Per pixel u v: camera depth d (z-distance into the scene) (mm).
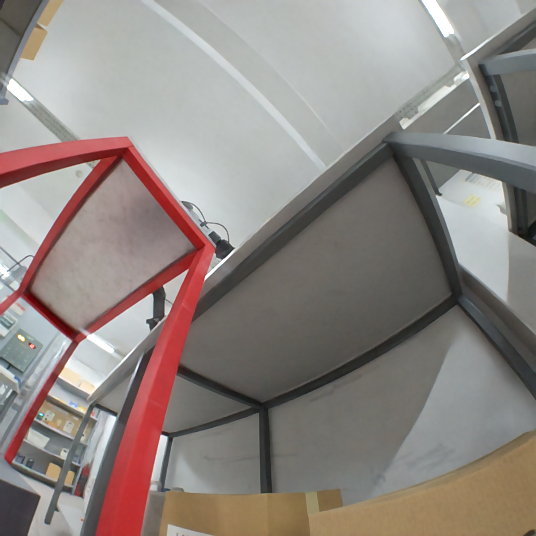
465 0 1172
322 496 345
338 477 614
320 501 330
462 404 502
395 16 1489
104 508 111
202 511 297
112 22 1399
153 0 1049
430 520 118
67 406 2605
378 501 192
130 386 645
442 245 559
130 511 116
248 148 2390
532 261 452
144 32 1544
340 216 540
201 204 2726
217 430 1230
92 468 2216
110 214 525
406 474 476
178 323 333
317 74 1947
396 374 754
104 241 566
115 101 1934
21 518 71
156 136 2228
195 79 1924
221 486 887
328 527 180
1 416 1011
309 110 1699
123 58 1672
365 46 1738
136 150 442
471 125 865
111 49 1583
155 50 1684
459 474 152
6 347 1352
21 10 529
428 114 1154
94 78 1732
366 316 743
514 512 67
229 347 799
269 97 1632
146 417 199
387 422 651
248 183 2616
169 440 1405
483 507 92
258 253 552
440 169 1019
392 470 515
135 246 582
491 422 398
